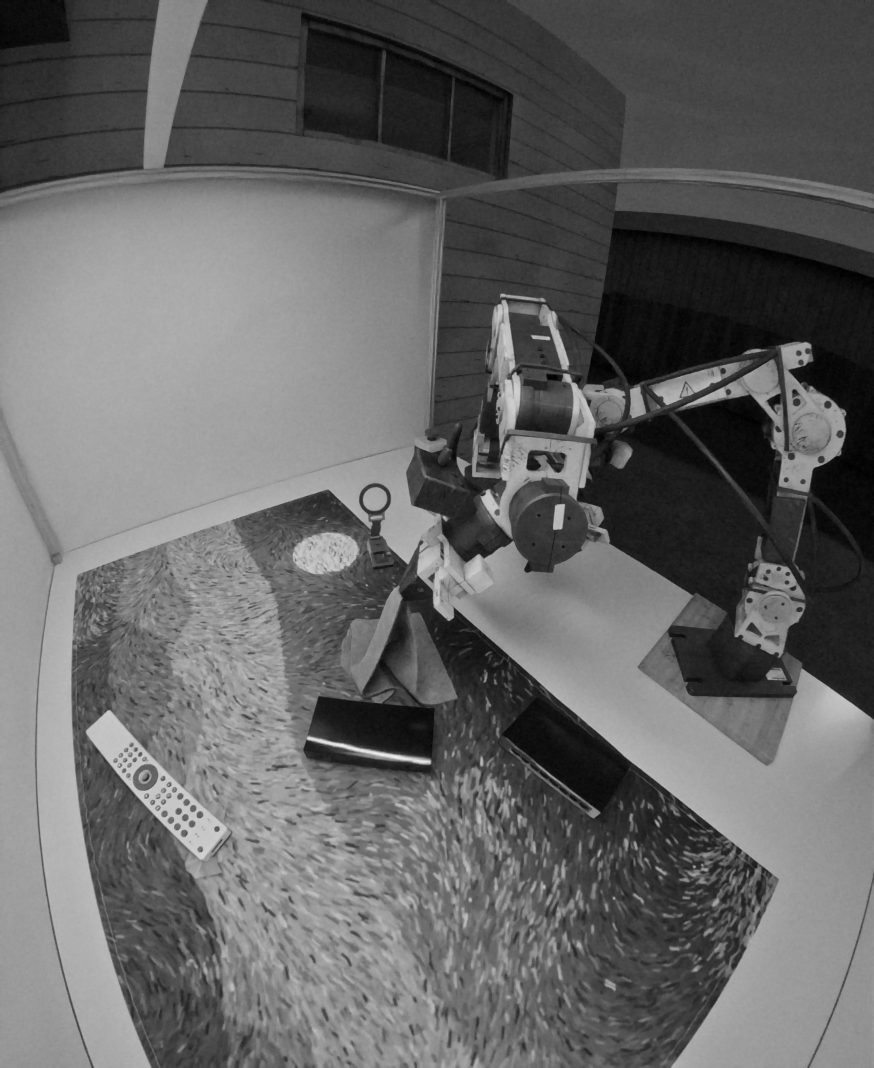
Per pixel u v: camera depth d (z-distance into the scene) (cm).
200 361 67.0
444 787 37.7
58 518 60.2
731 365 33.5
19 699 33.0
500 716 45.4
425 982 21.4
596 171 48.5
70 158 61.2
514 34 111.7
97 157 66.6
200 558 66.4
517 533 30.3
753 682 45.3
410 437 112.4
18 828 21.5
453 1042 17.0
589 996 19.6
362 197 68.3
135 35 47.6
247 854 29.4
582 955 22.9
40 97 43.1
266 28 68.2
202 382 69.4
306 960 22.0
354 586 63.6
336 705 42.7
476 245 176.5
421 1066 15.1
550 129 158.4
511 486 33.9
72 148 59.7
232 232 57.6
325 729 40.0
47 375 48.4
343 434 97.8
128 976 16.5
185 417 70.5
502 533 38.1
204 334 64.9
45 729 34.4
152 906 22.7
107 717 36.7
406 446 113.1
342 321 82.1
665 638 54.3
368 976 21.5
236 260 61.1
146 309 55.3
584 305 255.9
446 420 226.5
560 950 23.5
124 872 24.5
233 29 63.0
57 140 55.1
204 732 39.8
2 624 35.2
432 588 39.4
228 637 52.3
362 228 72.5
